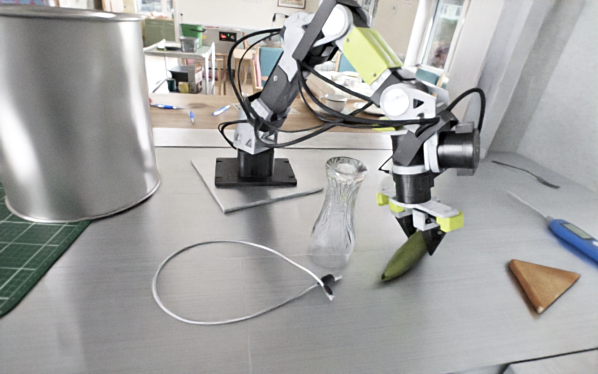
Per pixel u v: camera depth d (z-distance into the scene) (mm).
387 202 571
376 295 444
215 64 6171
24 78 409
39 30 392
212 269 459
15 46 391
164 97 1256
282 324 388
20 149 454
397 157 471
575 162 885
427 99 407
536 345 393
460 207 689
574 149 887
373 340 380
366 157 893
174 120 1022
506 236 605
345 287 452
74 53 423
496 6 839
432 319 415
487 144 923
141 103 546
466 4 3036
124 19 458
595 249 560
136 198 583
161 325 371
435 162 435
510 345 390
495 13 842
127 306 389
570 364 374
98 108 470
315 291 441
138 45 518
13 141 448
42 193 490
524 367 365
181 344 352
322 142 963
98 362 326
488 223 641
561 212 711
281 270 471
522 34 777
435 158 432
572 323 430
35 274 416
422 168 463
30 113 431
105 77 463
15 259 435
